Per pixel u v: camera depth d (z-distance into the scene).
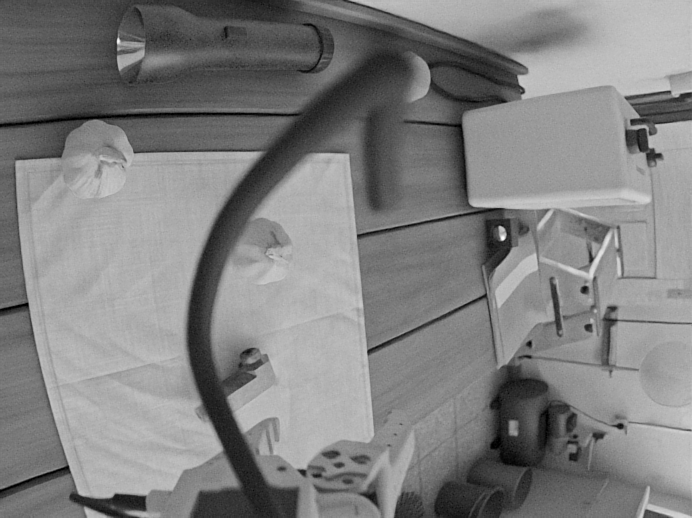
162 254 0.315
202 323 0.068
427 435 1.916
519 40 0.587
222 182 0.350
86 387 0.271
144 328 0.304
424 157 0.534
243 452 0.068
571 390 2.204
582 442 2.175
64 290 0.263
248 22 0.315
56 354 0.257
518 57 0.677
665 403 1.810
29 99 0.242
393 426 0.177
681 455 1.756
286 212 0.393
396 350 0.497
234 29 0.295
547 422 2.174
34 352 0.247
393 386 0.494
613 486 1.998
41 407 0.247
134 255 0.300
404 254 0.507
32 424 0.241
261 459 0.130
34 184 0.248
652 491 1.860
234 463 0.067
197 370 0.068
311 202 0.412
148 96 0.305
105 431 0.277
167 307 0.317
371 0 0.429
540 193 0.502
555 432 2.083
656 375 1.840
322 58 0.370
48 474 0.248
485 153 0.551
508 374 2.458
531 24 0.518
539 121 0.493
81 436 0.264
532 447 2.161
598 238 1.510
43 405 0.249
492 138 0.542
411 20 0.497
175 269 0.322
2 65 0.227
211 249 0.062
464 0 0.441
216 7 0.341
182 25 0.262
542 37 0.571
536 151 0.500
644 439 1.900
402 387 0.504
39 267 0.251
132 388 0.295
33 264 0.248
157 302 0.312
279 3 0.375
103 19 0.274
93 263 0.279
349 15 0.426
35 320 0.248
